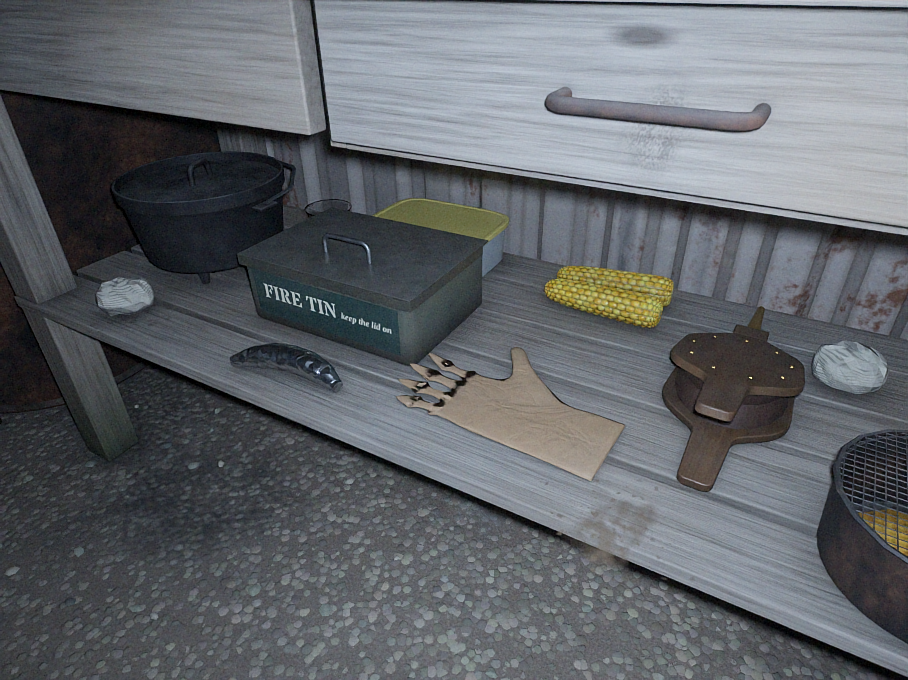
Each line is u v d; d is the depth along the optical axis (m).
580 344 0.871
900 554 0.457
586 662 0.846
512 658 0.853
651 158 0.408
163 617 0.915
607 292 0.910
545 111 0.429
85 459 1.206
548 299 0.984
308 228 0.969
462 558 0.994
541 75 0.418
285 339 0.897
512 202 1.118
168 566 0.991
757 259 0.967
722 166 0.388
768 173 0.377
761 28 0.343
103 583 0.967
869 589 0.496
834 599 0.527
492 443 0.701
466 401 0.760
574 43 0.397
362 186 1.303
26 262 0.969
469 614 0.910
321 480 1.147
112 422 1.179
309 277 0.837
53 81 0.702
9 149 0.908
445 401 0.763
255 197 0.979
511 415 0.733
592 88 0.405
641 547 0.576
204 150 1.324
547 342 0.877
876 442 0.560
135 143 1.201
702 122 0.348
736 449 0.685
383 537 1.033
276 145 1.374
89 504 1.107
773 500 0.622
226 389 0.817
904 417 0.725
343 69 0.496
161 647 0.875
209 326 0.933
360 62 0.485
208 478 1.156
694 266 0.999
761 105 0.355
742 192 0.390
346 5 0.467
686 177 0.403
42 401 1.295
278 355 0.806
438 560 0.992
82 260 1.238
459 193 1.178
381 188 1.249
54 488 1.141
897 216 0.354
